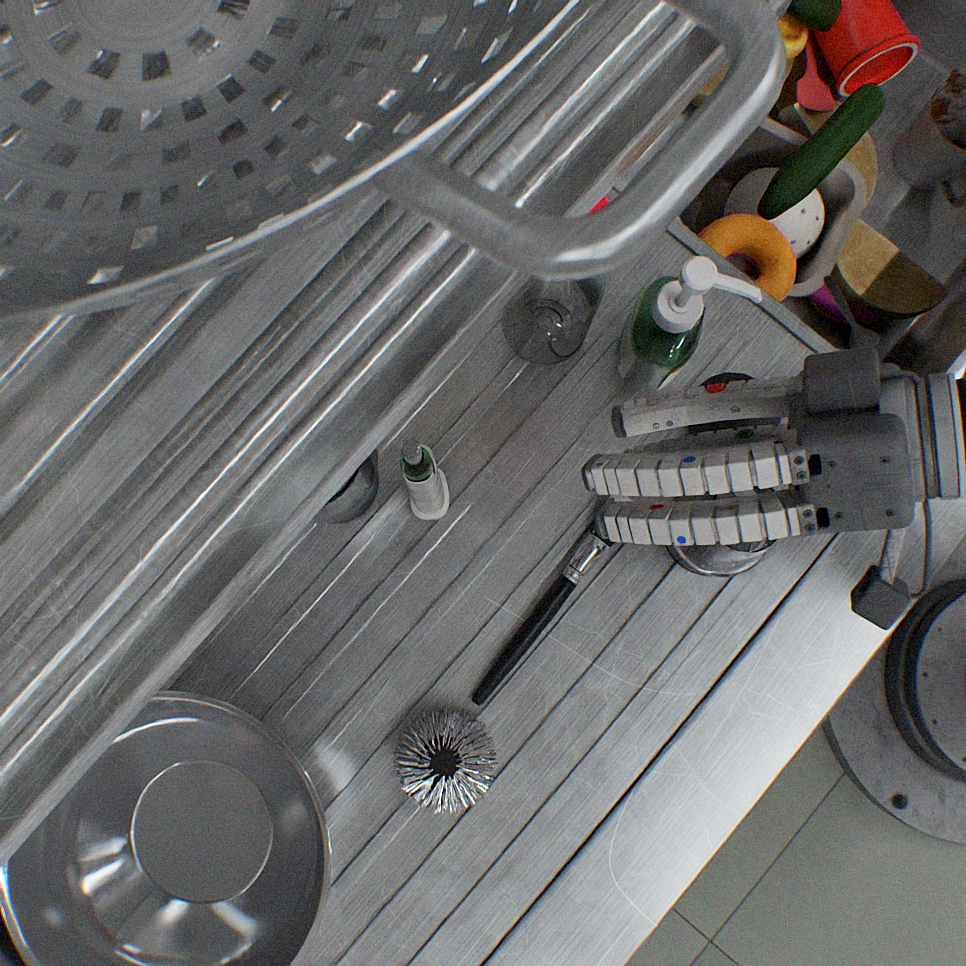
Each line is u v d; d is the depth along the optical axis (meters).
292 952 0.595
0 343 0.303
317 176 0.222
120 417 0.299
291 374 0.203
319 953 0.674
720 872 1.517
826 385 0.454
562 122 0.214
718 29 0.144
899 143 1.014
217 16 0.257
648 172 0.135
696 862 0.682
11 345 0.303
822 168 0.875
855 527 0.454
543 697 0.703
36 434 0.298
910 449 0.441
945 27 0.999
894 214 1.021
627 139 0.315
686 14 0.148
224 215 0.224
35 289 0.204
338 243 0.308
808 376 0.457
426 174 0.140
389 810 0.690
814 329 1.000
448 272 0.247
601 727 0.700
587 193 0.290
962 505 0.722
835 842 1.525
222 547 0.293
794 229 0.919
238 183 0.231
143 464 0.239
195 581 0.292
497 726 0.700
